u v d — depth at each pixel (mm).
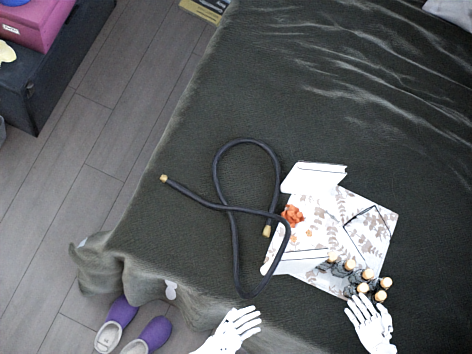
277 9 2144
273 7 2149
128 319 2284
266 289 1792
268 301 1777
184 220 1865
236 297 1789
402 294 1797
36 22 2010
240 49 2082
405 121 1991
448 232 1869
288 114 2000
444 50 2111
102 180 2537
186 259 1820
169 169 1920
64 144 2589
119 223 1880
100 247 1913
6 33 2183
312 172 1714
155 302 2367
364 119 2005
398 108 2027
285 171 1929
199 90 2022
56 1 2085
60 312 2343
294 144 1963
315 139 1971
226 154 1945
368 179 1927
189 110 1993
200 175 1917
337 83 2045
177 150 1944
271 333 1837
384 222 1845
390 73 2066
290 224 1867
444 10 2130
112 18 2814
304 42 2101
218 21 2802
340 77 2055
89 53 2746
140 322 2338
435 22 2133
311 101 2015
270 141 1964
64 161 2562
